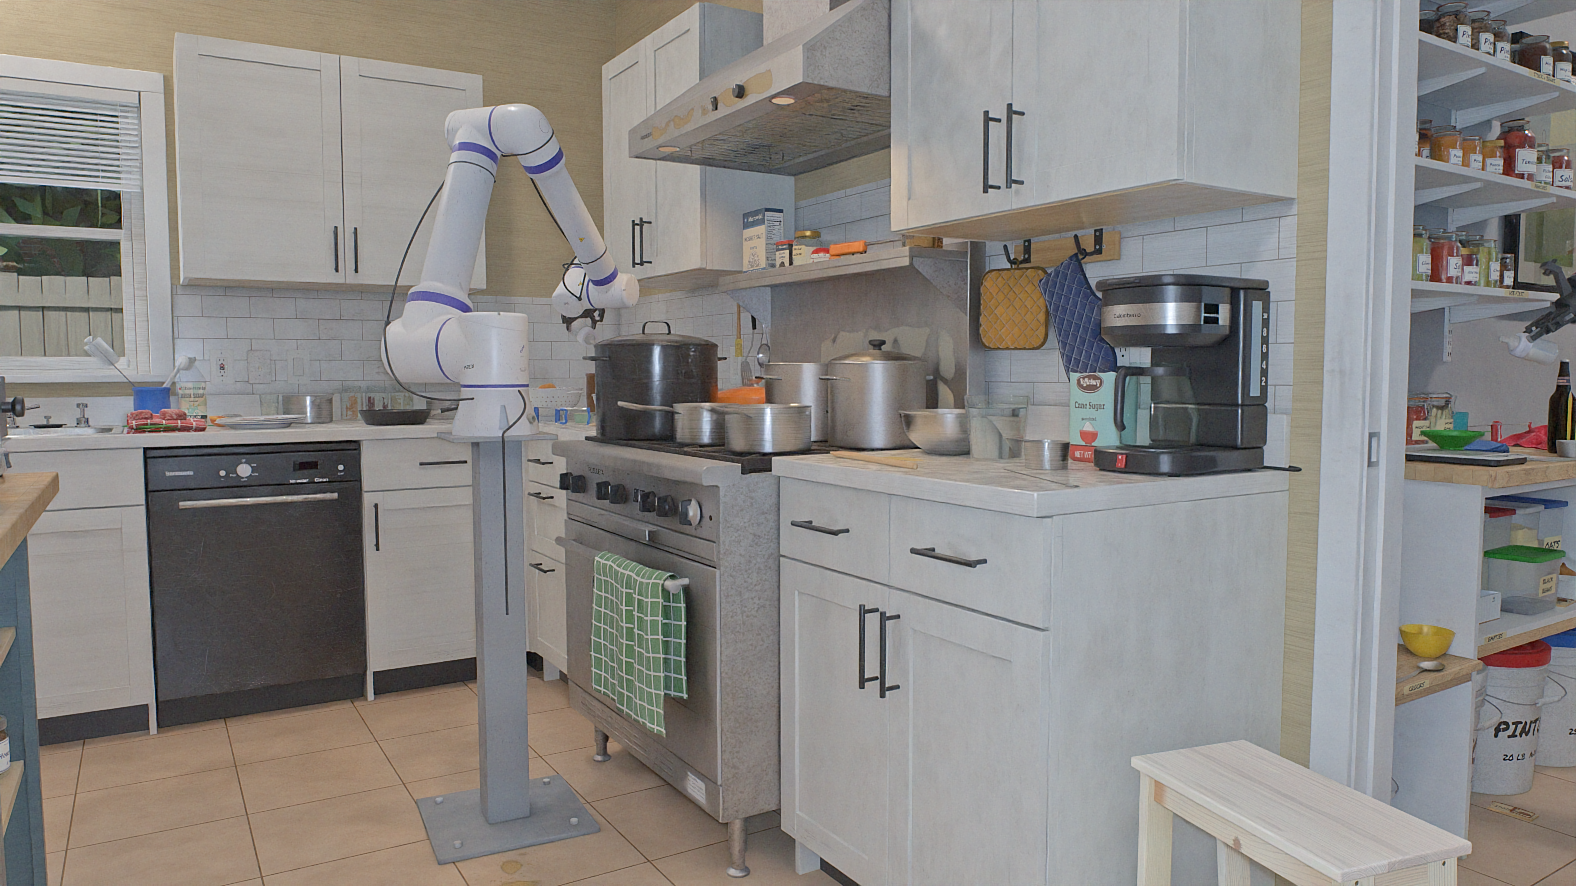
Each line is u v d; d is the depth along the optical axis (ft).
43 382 11.050
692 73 10.113
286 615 10.726
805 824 7.055
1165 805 5.125
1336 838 4.292
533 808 8.421
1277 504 6.088
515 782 8.198
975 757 5.598
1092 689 5.322
